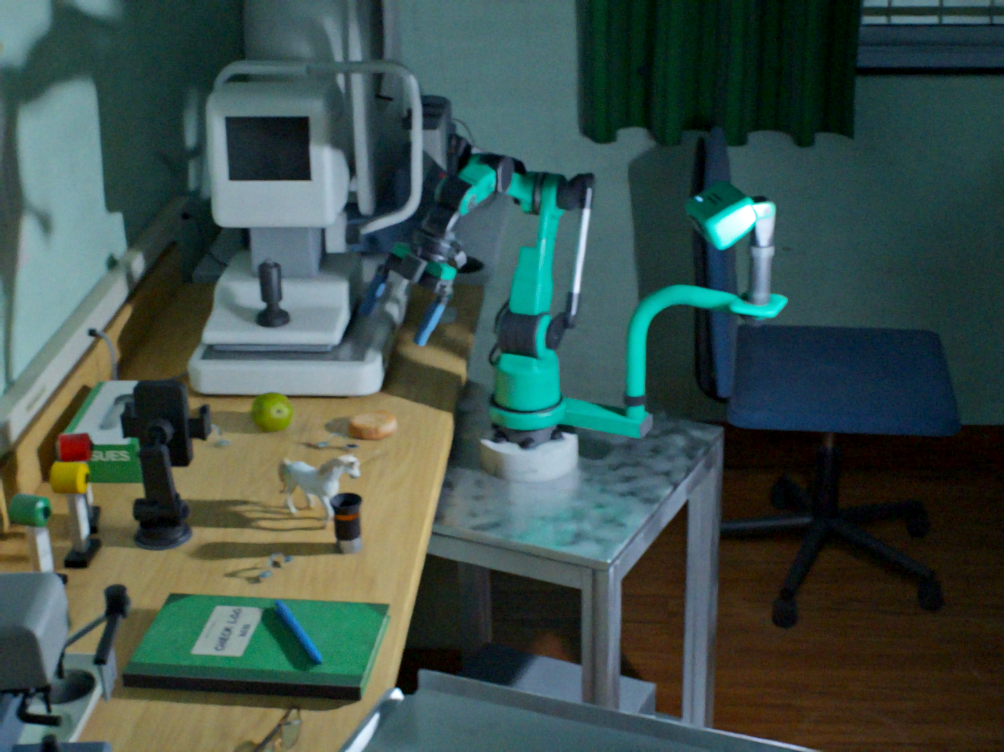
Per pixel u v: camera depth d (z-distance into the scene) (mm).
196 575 2008
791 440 3857
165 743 1696
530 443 2350
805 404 3129
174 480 2244
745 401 3155
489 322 3812
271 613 1890
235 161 2464
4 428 2125
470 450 2457
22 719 1356
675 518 3678
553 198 2290
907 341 3377
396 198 3014
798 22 3335
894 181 3598
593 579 2172
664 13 3346
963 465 3848
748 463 3891
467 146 2142
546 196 2290
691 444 2457
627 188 3653
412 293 2882
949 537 3568
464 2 3513
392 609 1925
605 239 3706
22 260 2272
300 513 2148
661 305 2238
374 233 3033
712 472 2503
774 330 3468
